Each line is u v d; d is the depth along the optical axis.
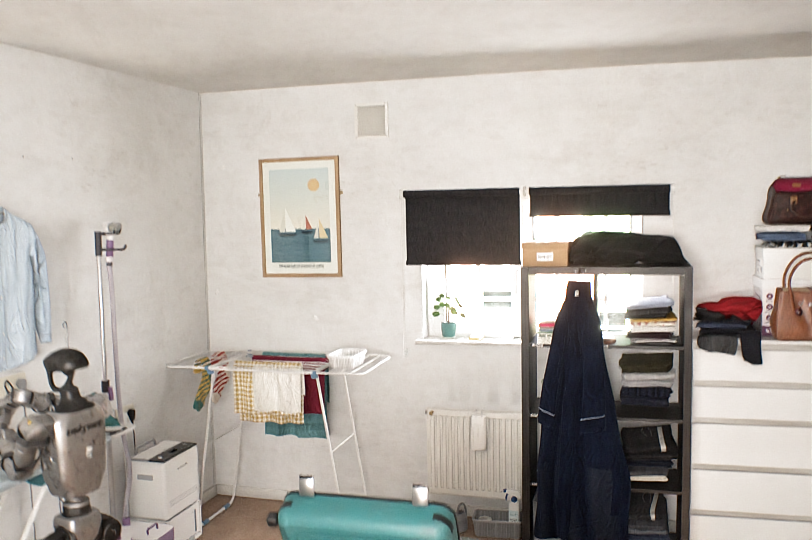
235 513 4.613
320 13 2.892
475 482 4.382
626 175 4.143
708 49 3.679
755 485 3.693
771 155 3.946
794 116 3.903
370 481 4.661
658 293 4.145
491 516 4.330
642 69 4.081
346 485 4.705
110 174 3.923
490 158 4.328
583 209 4.194
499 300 4.485
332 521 2.224
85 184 3.738
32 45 3.279
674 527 4.201
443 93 4.370
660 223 4.116
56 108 3.538
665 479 3.800
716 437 3.725
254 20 2.972
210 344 4.876
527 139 4.267
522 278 3.861
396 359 4.560
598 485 3.694
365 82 4.484
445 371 4.488
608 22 3.113
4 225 3.102
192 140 4.675
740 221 4.010
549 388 3.716
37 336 3.426
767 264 3.721
